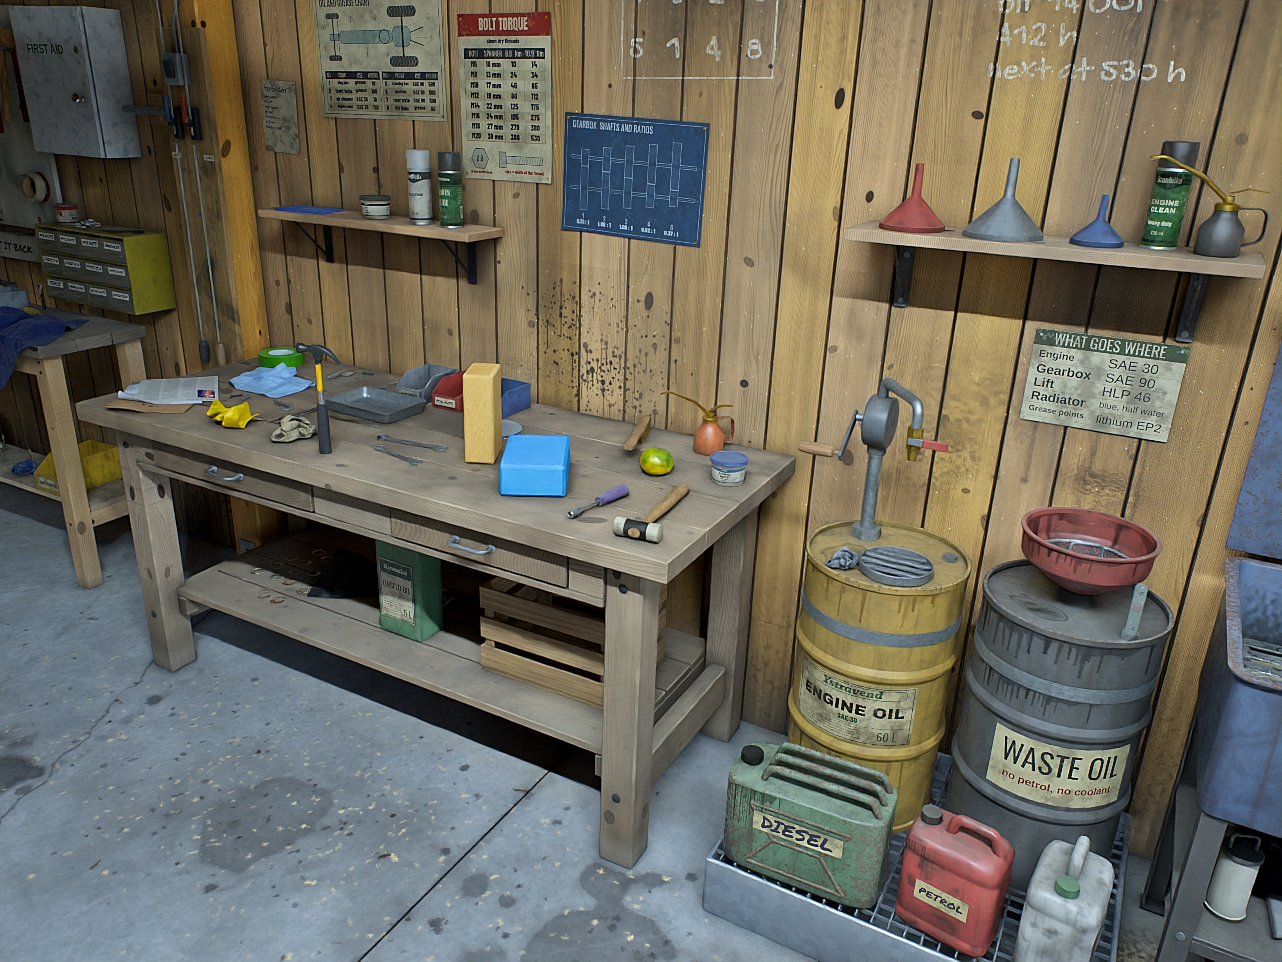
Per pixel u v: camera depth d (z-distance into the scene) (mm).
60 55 3252
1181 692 2278
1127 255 1882
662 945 2143
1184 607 2217
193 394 2854
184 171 3123
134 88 3349
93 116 3267
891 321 2340
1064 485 2263
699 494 2294
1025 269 2162
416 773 2650
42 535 3943
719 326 2562
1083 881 1851
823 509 2577
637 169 2534
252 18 3006
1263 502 1987
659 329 2652
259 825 2449
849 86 2223
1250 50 1860
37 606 3420
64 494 3420
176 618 3031
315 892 2253
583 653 2448
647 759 2292
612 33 2459
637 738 2212
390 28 2770
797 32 2243
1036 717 1965
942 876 1932
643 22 2412
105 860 2328
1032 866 2074
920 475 2422
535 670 2544
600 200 2613
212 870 2307
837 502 2551
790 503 2619
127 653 3159
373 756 2712
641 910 2232
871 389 2414
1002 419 2284
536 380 2905
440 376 2910
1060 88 2025
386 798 2554
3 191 3817
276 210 2984
